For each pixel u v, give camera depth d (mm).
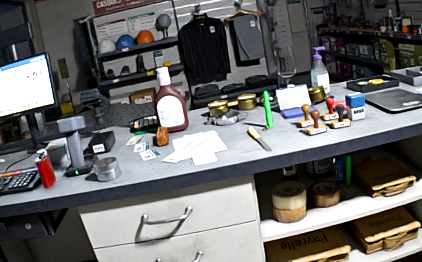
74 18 6175
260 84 4069
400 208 1299
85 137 1508
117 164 998
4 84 1300
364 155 1457
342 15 5141
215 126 1298
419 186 1116
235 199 992
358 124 1037
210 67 3979
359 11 4980
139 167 1043
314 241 1273
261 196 1314
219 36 3903
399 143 1362
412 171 1226
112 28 4118
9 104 1312
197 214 998
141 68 3993
